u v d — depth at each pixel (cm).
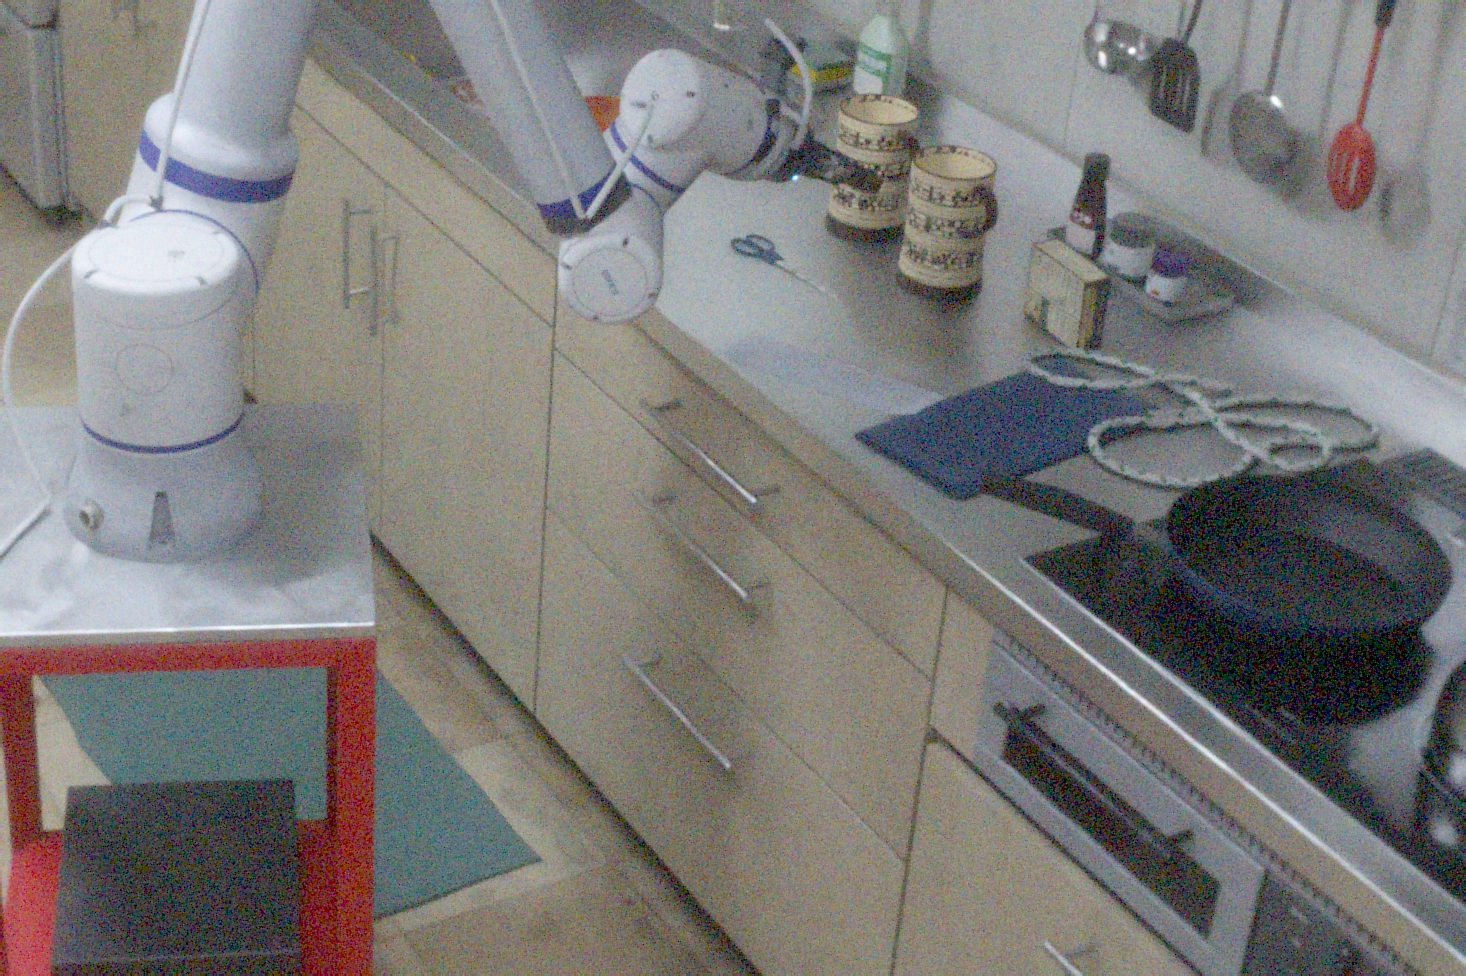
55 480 246.1
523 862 315.9
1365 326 266.5
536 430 308.0
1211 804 206.7
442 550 342.2
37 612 225.5
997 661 229.5
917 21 325.7
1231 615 215.8
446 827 321.0
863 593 248.7
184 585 230.7
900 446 245.2
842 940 266.3
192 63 236.3
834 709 258.2
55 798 323.1
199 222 237.5
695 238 287.6
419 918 306.1
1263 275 275.2
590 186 226.0
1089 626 219.4
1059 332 268.3
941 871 246.2
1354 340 264.8
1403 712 209.6
